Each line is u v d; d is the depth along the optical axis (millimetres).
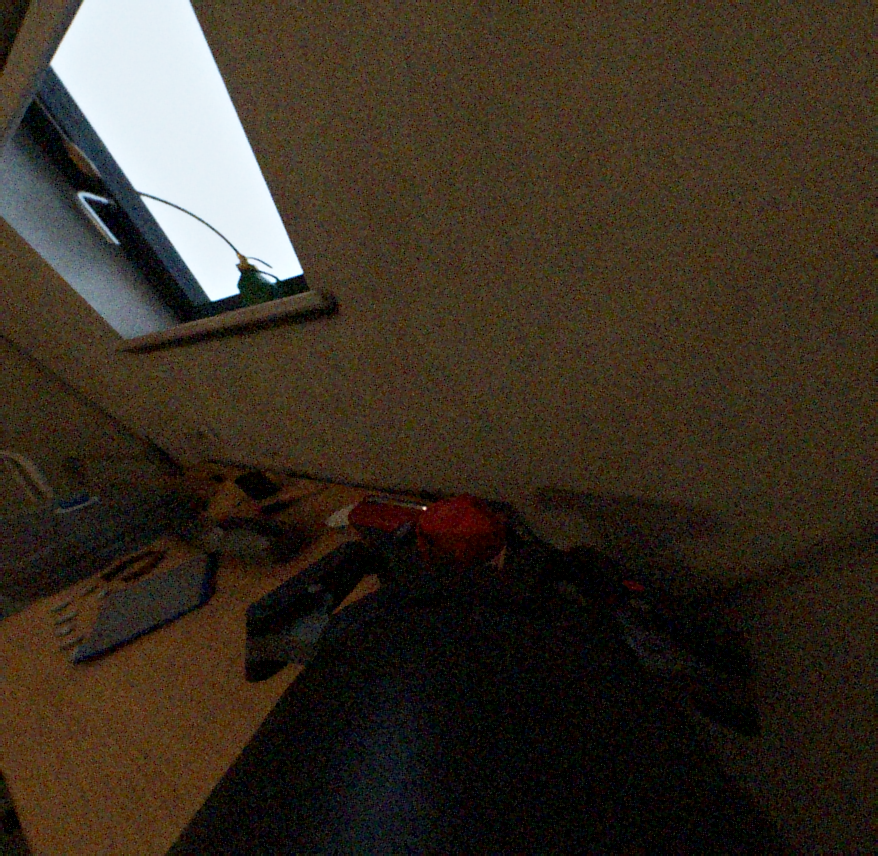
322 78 203
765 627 431
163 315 643
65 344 712
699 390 272
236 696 284
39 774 242
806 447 276
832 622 348
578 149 187
